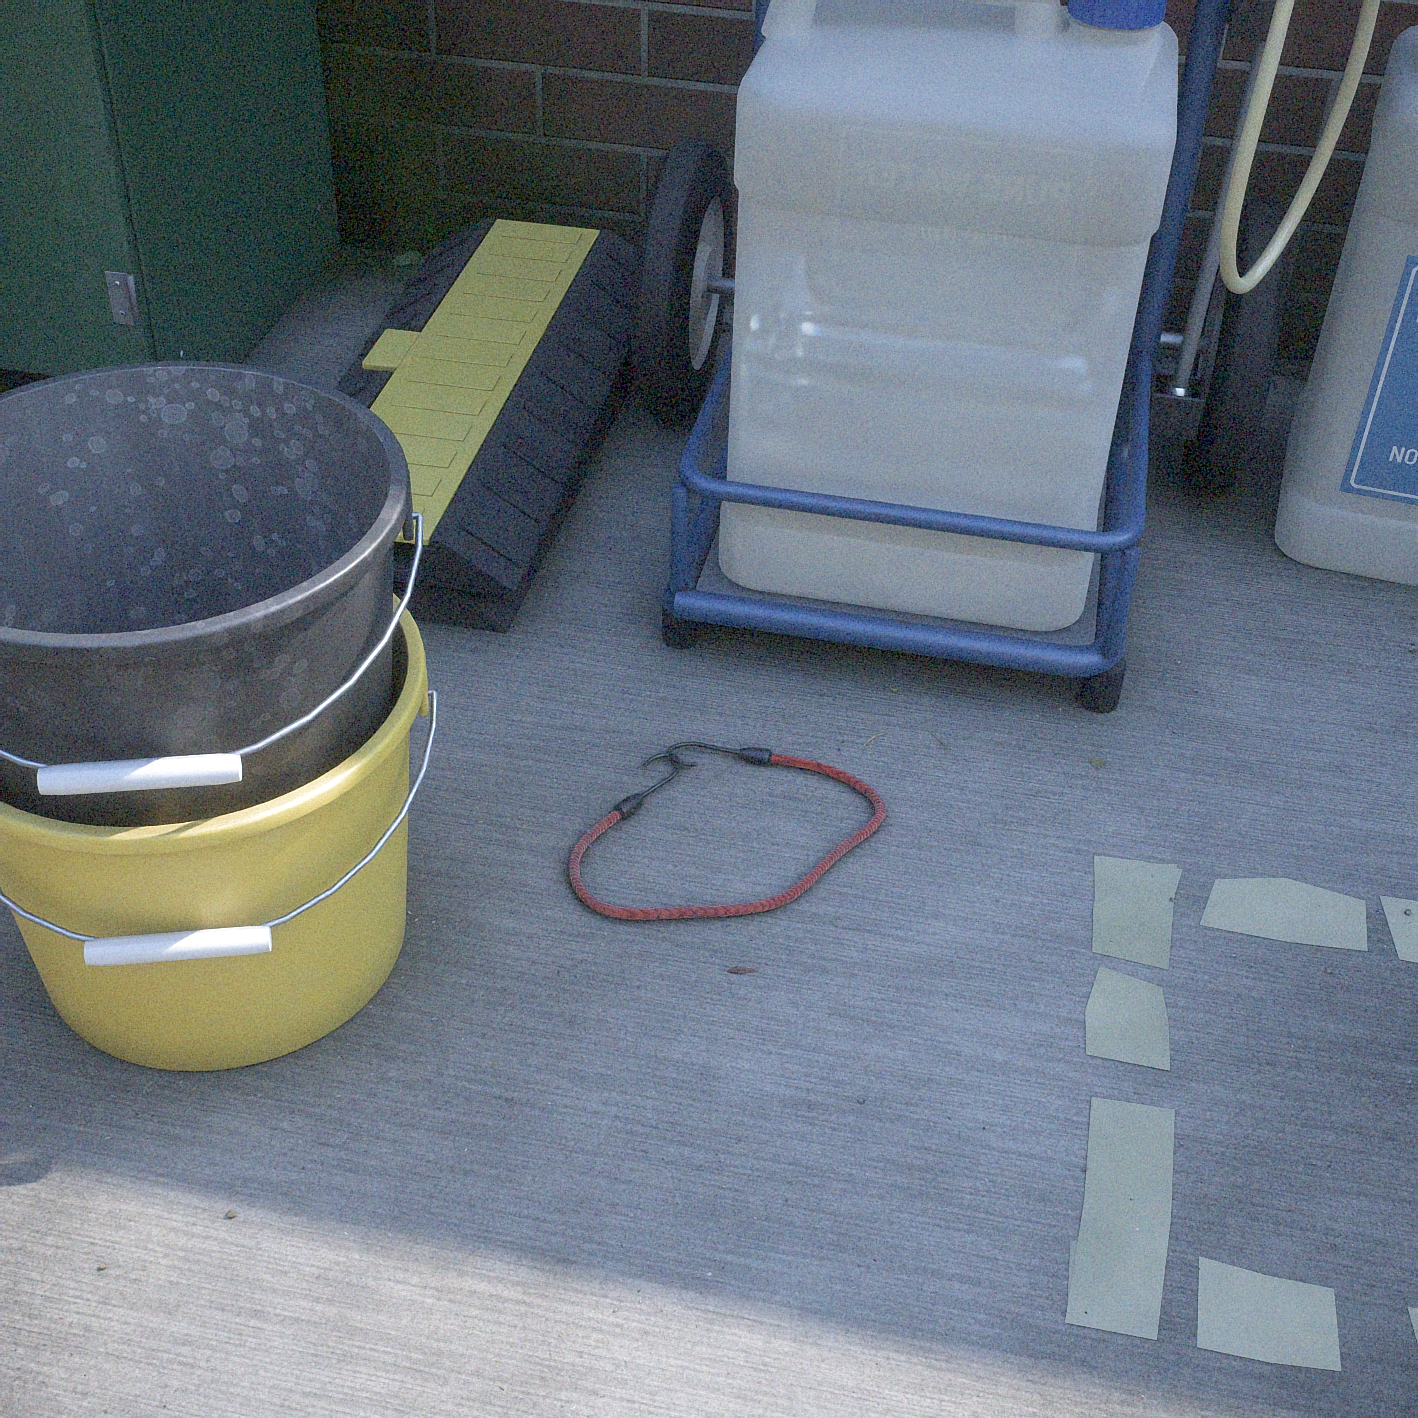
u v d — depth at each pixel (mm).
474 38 1861
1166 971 1209
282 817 979
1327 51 1698
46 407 1073
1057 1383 971
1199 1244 1042
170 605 1176
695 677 1442
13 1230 1024
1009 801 1338
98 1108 1093
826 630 1407
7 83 1487
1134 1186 1072
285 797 982
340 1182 1057
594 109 1881
